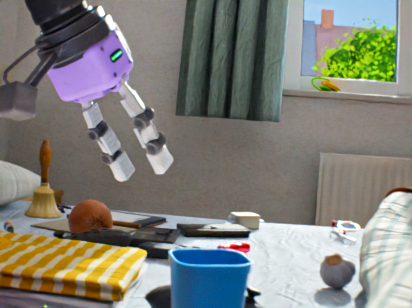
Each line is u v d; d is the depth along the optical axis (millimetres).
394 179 2127
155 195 2340
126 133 2348
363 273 712
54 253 730
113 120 2354
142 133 523
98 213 977
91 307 593
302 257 1007
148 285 760
